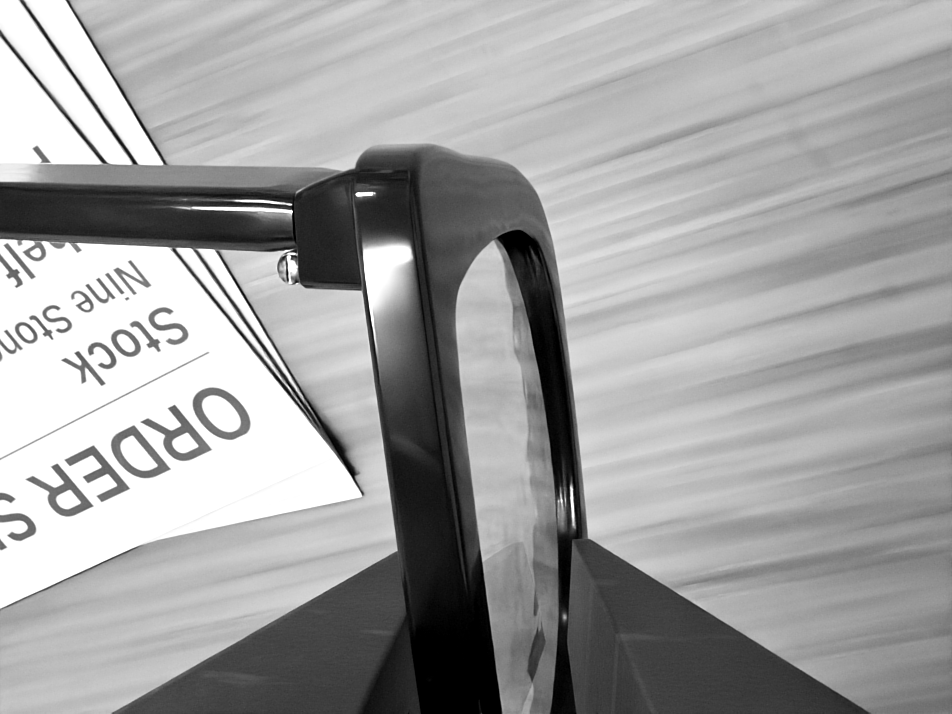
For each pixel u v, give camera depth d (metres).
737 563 0.305
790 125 0.267
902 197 0.267
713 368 0.290
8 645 0.371
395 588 0.196
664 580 0.312
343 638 0.184
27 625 0.367
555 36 0.273
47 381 0.331
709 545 0.305
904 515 0.291
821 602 0.303
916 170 0.264
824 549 0.299
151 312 0.316
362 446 0.319
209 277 0.311
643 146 0.276
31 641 0.368
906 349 0.278
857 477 0.290
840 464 0.290
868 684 0.308
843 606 0.302
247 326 0.315
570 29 0.271
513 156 0.284
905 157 0.264
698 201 0.278
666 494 0.304
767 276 0.280
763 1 0.260
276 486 0.327
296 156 0.297
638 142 0.276
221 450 0.326
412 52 0.282
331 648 0.182
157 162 0.305
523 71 0.277
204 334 0.315
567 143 0.280
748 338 0.285
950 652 0.300
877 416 0.284
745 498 0.299
